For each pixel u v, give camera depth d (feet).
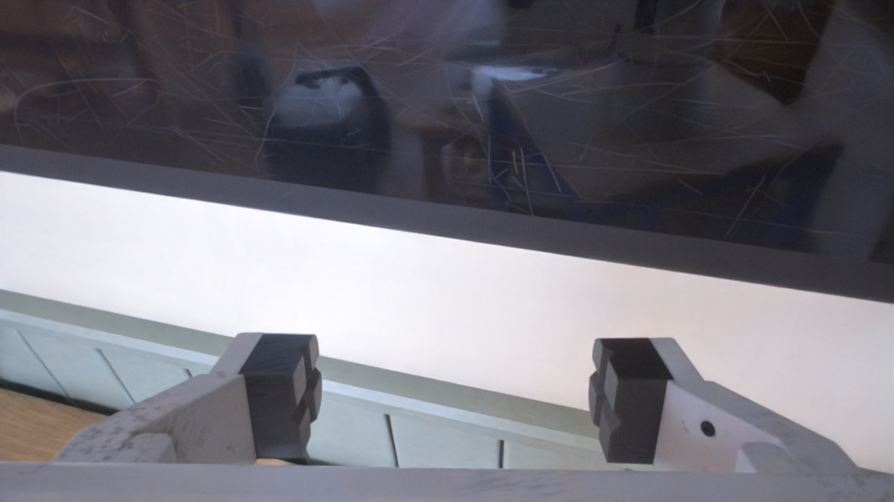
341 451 1.759
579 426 1.313
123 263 1.468
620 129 0.626
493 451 1.521
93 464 0.212
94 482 0.200
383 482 0.202
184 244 1.349
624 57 0.576
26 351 1.914
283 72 0.696
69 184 1.322
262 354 0.336
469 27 0.599
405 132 0.704
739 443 0.279
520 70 0.614
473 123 0.670
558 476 0.207
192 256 1.370
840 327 0.997
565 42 0.582
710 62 0.557
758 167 0.611
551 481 0.204
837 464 0.247
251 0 0.647
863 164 0.580
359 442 1.690
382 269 1.219
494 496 0.194
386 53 0.643
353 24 0.632
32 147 0.912
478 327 1.255
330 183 0.790
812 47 0.525
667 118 0.604
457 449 1.564
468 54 0.618
